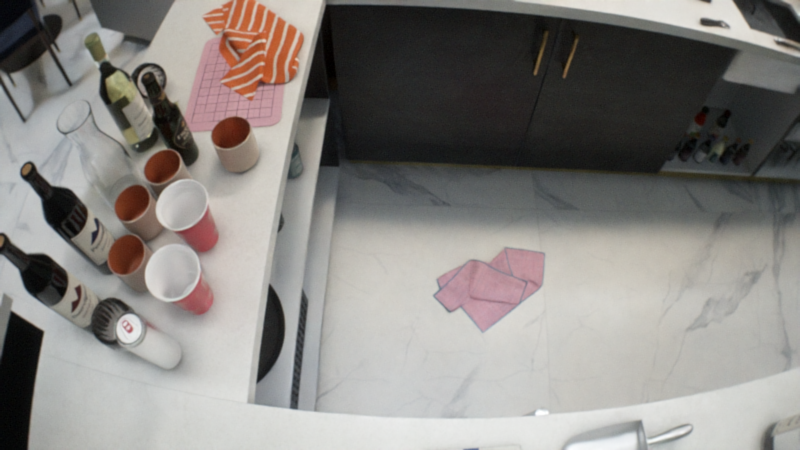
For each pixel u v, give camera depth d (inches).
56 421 24.22
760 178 77.93
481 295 66.98
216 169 36.14
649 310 65.66
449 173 78.95
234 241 32.85
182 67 42.47
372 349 63.30
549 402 58.85
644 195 76.97
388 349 63.34
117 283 30.61
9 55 74.46
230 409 26.42
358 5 50.96
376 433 26.04
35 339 32.88
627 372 60.55
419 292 67.95
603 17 48.70
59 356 27.01
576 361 61.94
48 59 97.07
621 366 61.12
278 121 38.66
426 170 79.21
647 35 51.09
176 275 29.43
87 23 104.02
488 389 60.19
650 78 56.89
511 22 51.86
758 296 65.60
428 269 69.89
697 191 77.49
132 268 31.28
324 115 59.63
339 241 72.15
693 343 62.17
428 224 73.89
